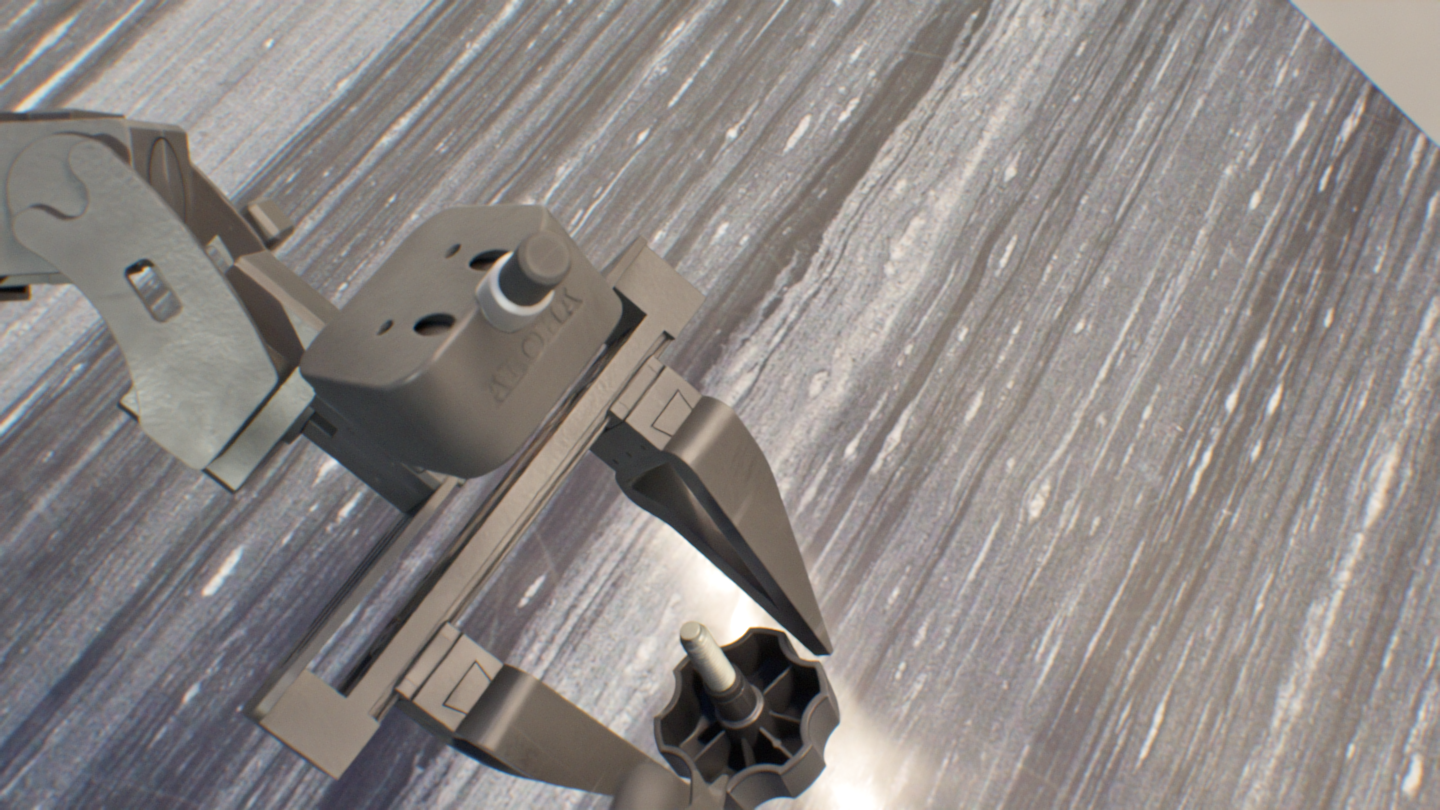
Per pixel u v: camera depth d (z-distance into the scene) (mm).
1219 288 802
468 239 256
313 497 730
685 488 377
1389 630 706
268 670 685
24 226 296
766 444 749
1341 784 668
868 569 716
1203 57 886
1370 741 678
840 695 684
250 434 322
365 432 260
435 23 887
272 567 711
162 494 729
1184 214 827
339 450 329
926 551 721
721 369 771
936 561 719
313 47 876
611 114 855
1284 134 857
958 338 783
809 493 736
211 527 720
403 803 656
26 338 772
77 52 870
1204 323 791
